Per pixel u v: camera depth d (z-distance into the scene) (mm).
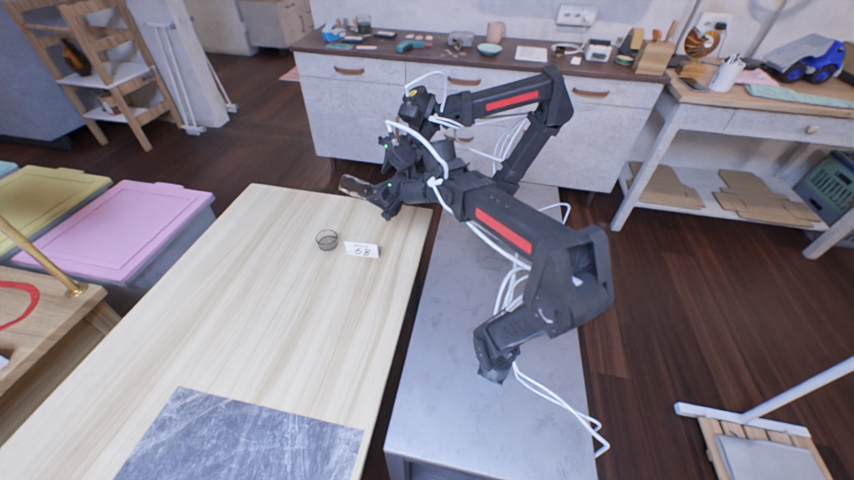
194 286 788
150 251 950
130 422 583
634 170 2110
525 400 681
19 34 2157
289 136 2715
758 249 1899
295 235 912
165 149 2548
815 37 1487
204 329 710
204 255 856
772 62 1532
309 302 761
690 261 1827
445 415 659
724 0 1659
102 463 540
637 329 1529
